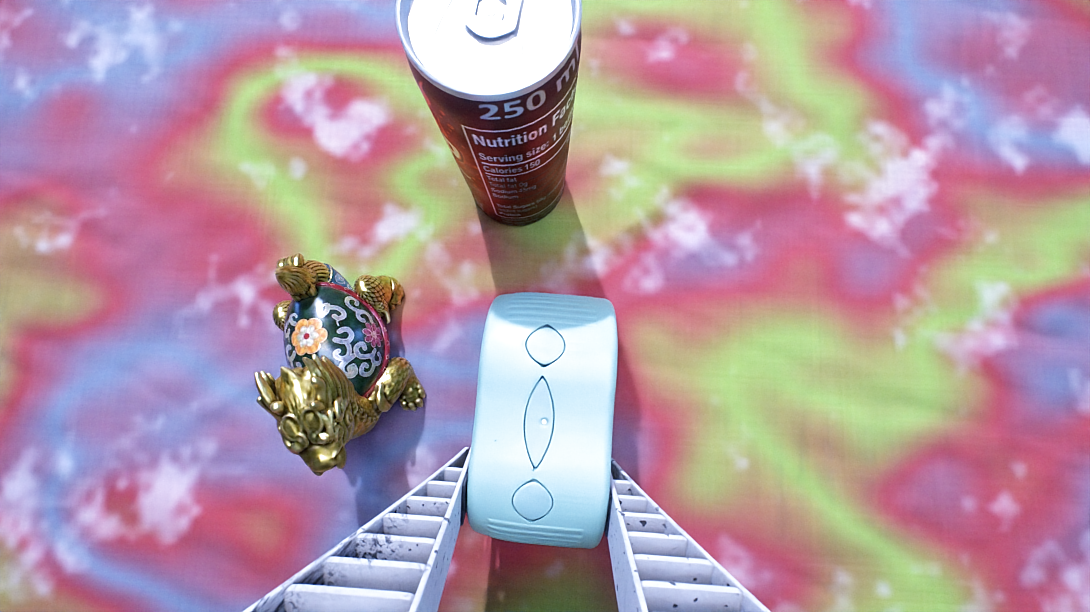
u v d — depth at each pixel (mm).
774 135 244
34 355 232
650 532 149
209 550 218
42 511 222
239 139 247
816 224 237
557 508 157
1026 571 213
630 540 139
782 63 250
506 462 158
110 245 240
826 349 228
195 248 239
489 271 236
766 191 240
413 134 247
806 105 246
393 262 237
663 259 235
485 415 163
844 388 225
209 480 223
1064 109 244
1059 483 218
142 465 224
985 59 249
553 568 215
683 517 218
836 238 236
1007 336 228
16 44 257
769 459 221
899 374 226
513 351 164
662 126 245
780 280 233
